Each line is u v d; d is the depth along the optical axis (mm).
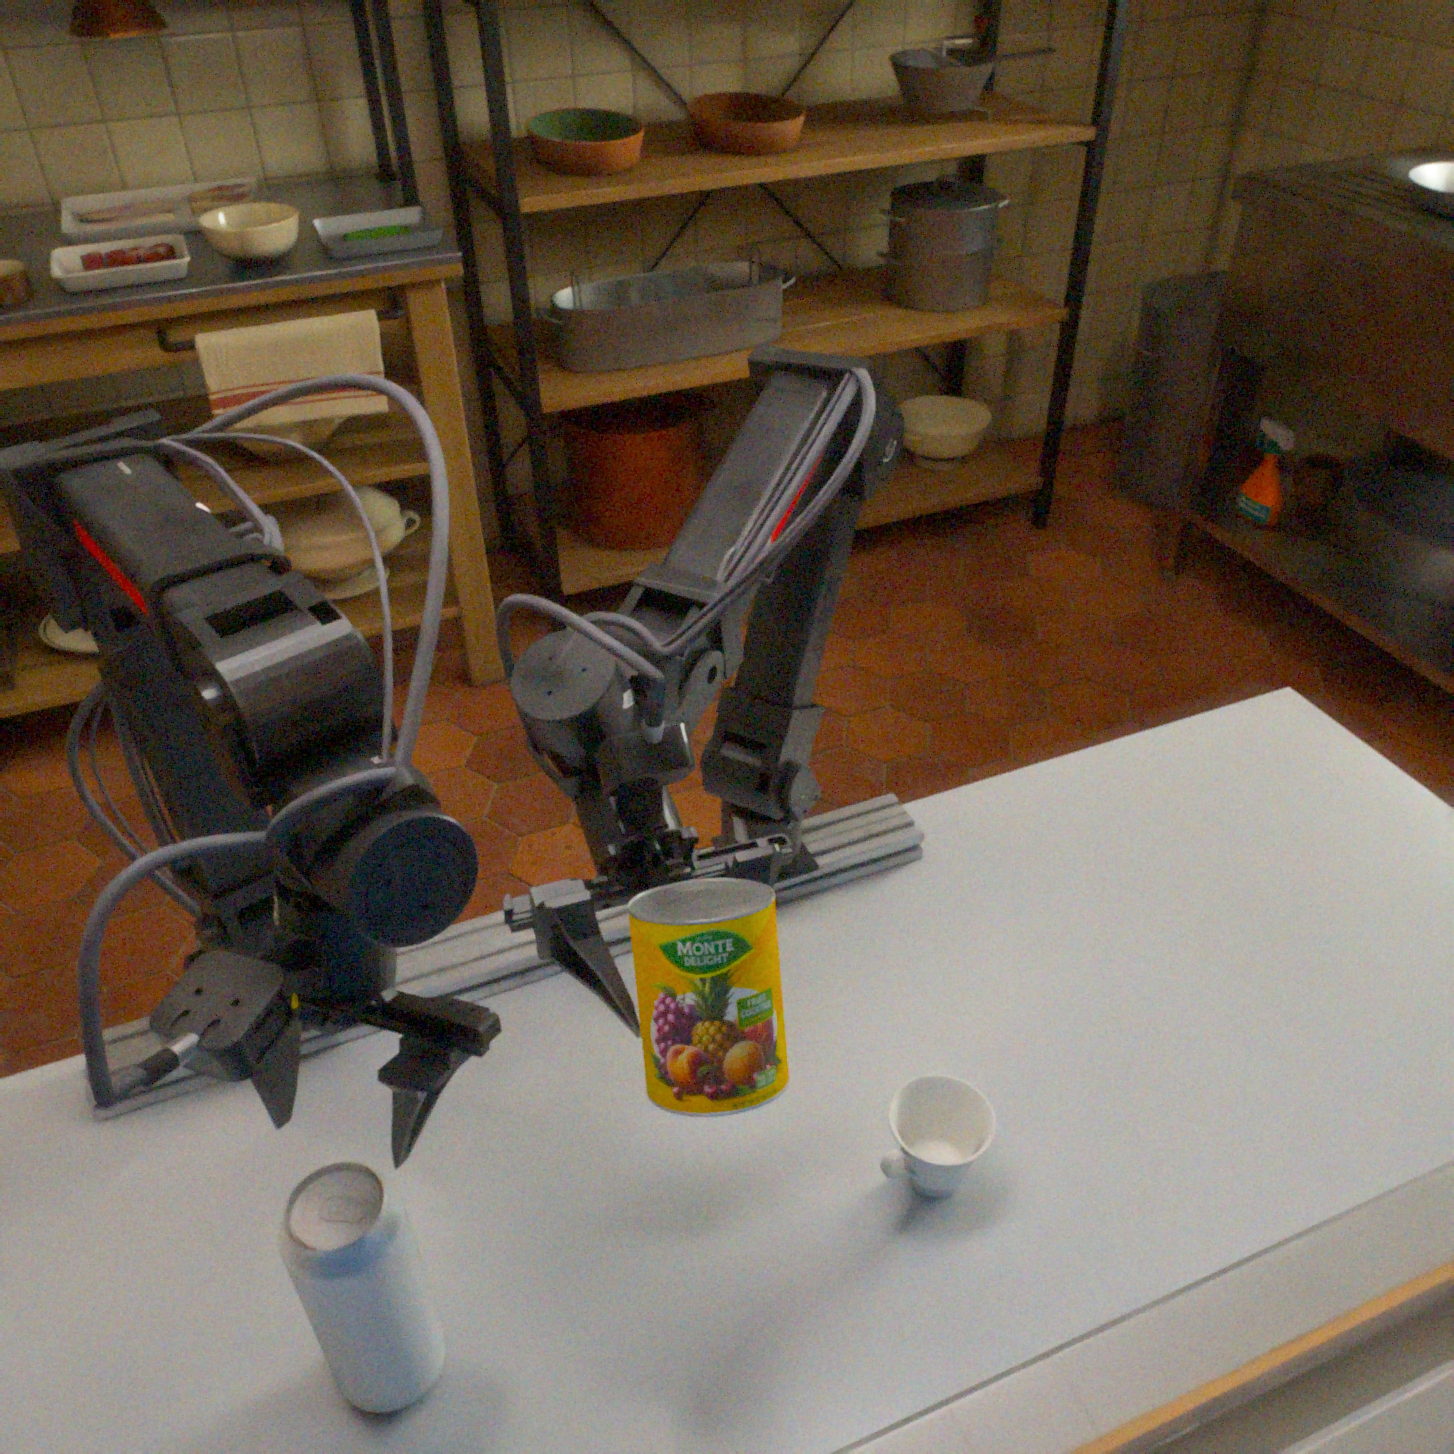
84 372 2058
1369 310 2264
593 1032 966
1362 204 2309
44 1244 834
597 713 698
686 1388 754
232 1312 795
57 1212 852
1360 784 1183
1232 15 3126
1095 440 3605
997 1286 801
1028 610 2896
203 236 2236
